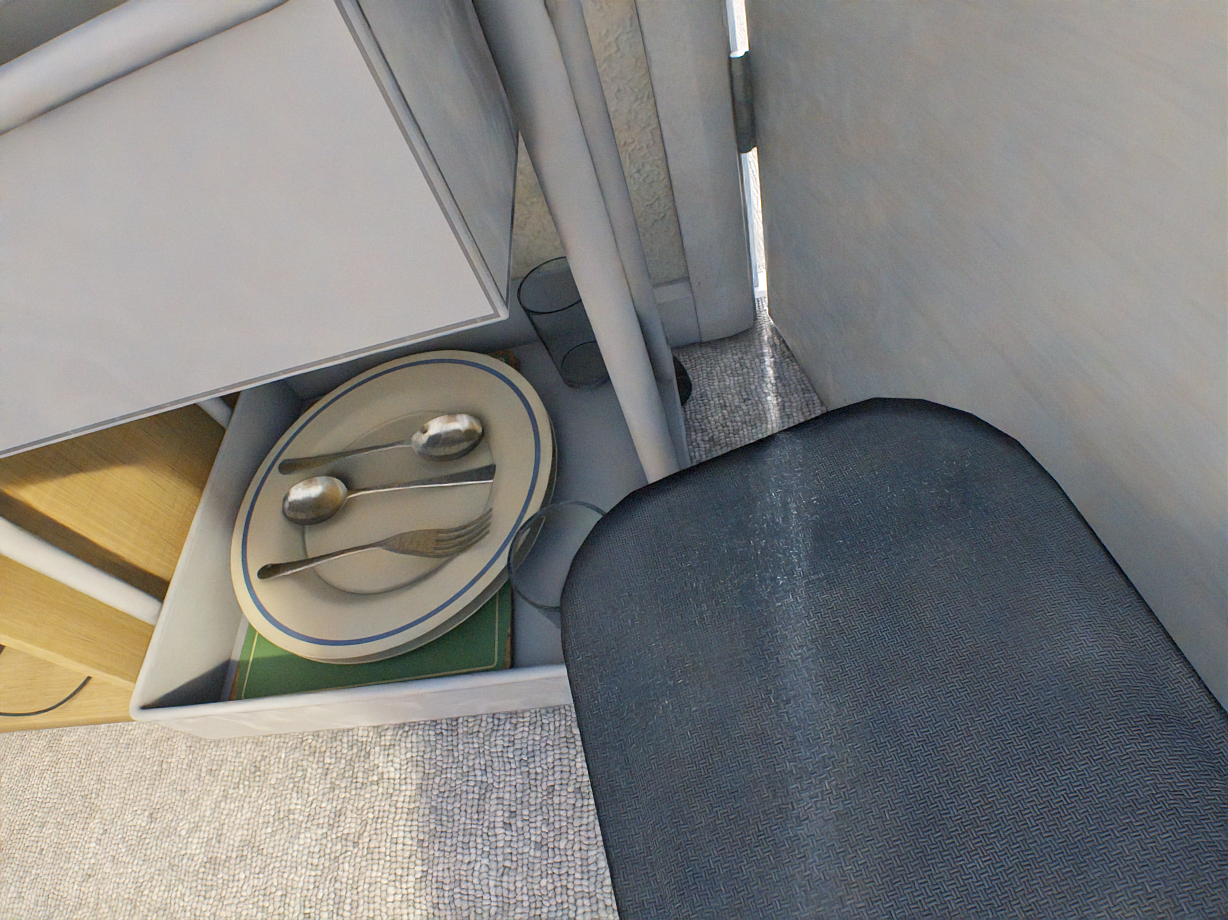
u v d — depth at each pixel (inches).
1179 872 4.28
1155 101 6.12
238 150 3.90
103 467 17.18
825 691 5.91
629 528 7.72
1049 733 5.10
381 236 4.50
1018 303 9.62
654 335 18.58
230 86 3.58
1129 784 4.71
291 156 3.96
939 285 11.75
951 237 10.80
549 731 18.03
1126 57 6.26
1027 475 6.71
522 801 17.08
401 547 16.63
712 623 6.64
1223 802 4.54
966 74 8.85
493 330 22.15
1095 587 5.86
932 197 10.92
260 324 5.09
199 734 16.38
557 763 17.45
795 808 5.38
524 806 16.99
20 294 4.65
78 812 20.41
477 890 16.03
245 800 19.15
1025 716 5.24
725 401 23.28
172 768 20.49
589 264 7.90
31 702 19.91
